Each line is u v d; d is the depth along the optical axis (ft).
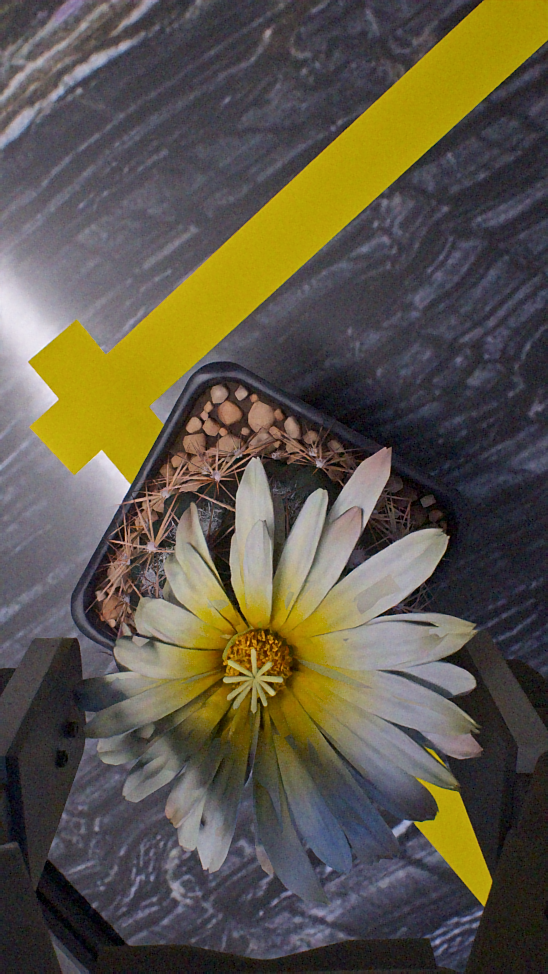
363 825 0.404
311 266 0.771
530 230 0.762
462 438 0.792
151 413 0.795
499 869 0.253
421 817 0.390
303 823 0.426
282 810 0.426
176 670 0.422
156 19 0.743
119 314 0.782
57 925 0.823
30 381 0.794
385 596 0.390
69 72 0.751
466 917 0.866
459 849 0.854
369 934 0.871
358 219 0.764
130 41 0.746
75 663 0.454
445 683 0.380
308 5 0.738
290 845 0.425
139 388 0.791
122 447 0.800
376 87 0.747
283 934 0.874
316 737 0.414
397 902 0.865
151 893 0.870
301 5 0.738
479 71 0.742
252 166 0.759
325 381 0.787
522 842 0.265
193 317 0.780
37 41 0.748
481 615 0.817
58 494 0.809
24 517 0.813
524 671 0.439
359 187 0.759
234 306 0.777
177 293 0.777
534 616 0.816
